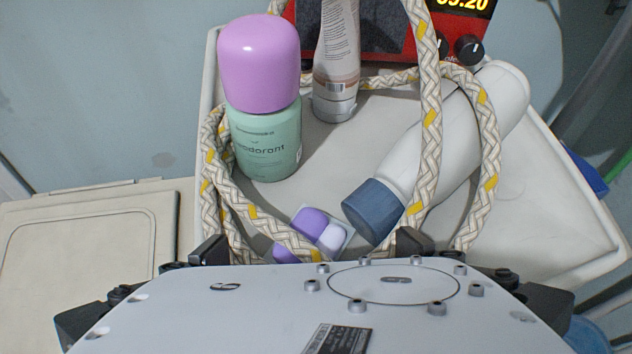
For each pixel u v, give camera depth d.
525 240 0.209
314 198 0.224
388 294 0.067
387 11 0.255
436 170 0.166
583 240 0.209
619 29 0.244
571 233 0.213
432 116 0.166
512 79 0.194
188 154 0.535
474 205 0.173
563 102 0.613
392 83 0.263
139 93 0.420
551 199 0.232
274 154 0.206
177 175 0.570
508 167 0.250
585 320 0.601
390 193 0.180
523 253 0.203
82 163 0.493
